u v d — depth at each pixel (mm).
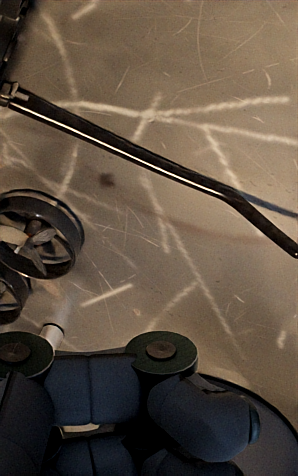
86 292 587
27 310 610
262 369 601
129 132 499
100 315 598
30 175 533
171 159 505
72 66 478
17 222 559
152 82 475
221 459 228
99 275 575
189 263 553
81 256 567
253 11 437
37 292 596
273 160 492
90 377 231
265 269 544
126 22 454
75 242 543
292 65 453
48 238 543
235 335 585
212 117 482
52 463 235
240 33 447
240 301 565
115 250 558
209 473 232
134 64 470
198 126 488
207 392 229
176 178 504
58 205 544
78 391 230
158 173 504
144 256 557
